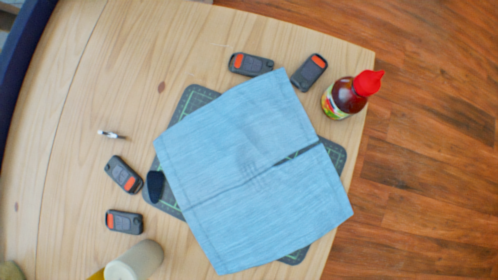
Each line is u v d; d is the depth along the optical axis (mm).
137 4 406
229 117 375
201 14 403
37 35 394
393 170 956
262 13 1013
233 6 1016
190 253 370
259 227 366
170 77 393
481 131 971
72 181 379
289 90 387
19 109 390
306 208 368
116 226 358
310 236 365
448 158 960
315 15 1013
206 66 394
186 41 398
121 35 401
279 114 382
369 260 925
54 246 368
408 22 1016
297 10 1015
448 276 910
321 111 388
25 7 354
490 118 977
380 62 996
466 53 1007
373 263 923
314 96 390
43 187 378
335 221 370
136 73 394
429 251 924
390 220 938
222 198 370
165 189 375
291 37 399
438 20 1021
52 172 380
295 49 397
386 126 972
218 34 399
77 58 398
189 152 376
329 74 393
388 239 932
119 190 378
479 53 1008
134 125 387
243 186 357
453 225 932
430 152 962
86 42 401
